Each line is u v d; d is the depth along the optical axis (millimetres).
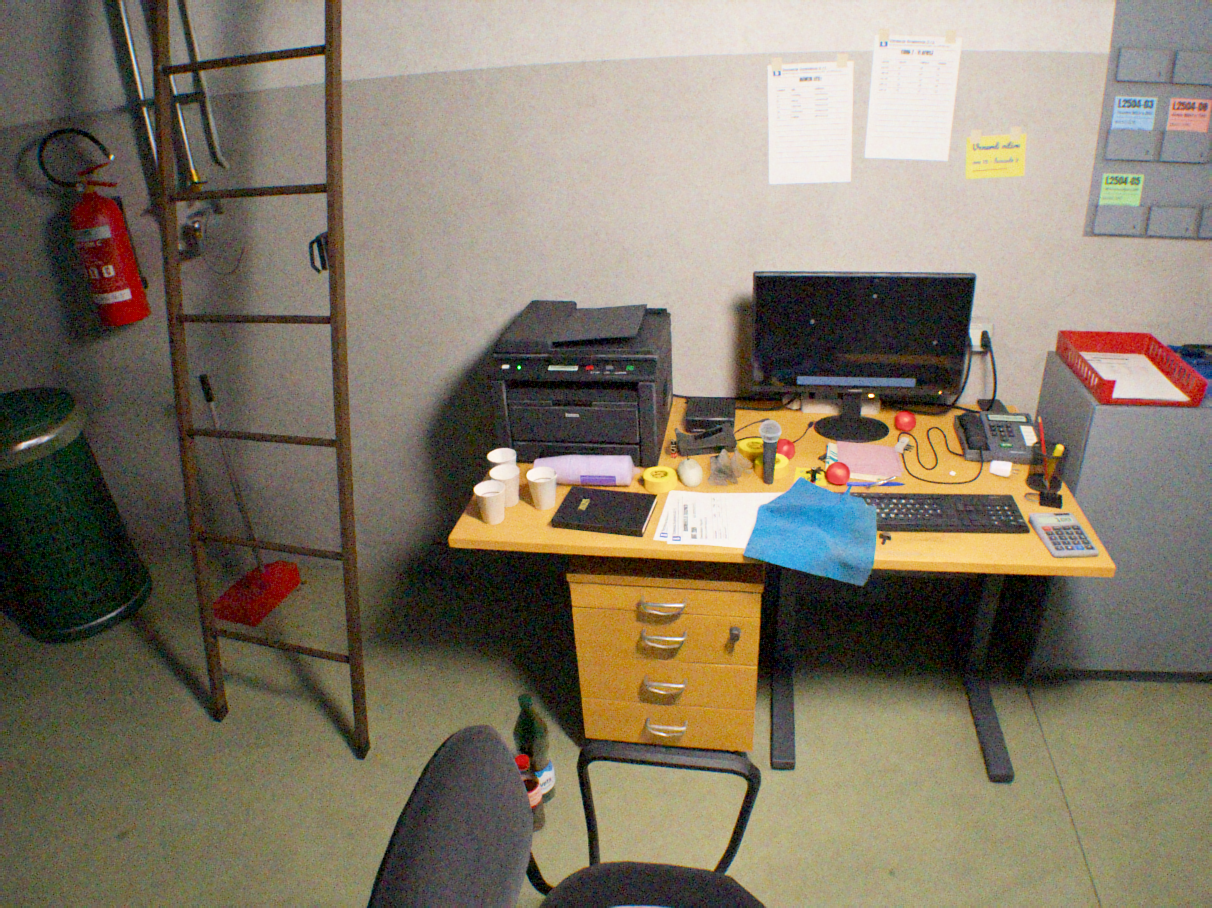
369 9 2022
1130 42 1744
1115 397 1829
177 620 2733
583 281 2280
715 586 1780
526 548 1750
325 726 2266
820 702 2246
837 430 2096
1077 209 1952
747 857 1824
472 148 2154
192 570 3006
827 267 2142
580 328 2014
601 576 1821
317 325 2492
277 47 2105
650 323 2114
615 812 1963
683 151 2066
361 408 2608
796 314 1992
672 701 1971
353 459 2710
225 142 2259
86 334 2666
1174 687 2164
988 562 1573
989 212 1998
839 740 2118
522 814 1271
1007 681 2255
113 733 2256
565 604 2715
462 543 1775
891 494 1785
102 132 2304
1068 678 2235
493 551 2789
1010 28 1790
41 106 2294
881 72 1891
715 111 2005
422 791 1060
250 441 2753
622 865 1339
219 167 2298
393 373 2526
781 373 2071
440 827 1048
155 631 2682
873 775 2006
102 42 2170
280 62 2124
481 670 2449
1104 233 1945
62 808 2007
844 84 1919
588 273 2266
